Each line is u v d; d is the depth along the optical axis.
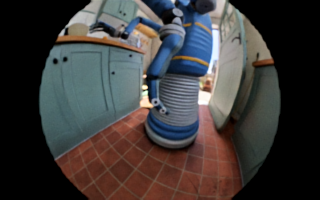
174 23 0.121
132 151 0.442
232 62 0.492
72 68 0.203
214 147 0.457
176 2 0.187
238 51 0.321
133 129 0.677
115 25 0.532
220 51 0.827
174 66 0.341
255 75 0.224
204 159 0.371
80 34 0.139
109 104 0.571
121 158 0.364
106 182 0.163
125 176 0.247
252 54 0.366
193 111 0.456
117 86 0.619
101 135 0.504
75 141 0.276
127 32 0.386
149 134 0.543
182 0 0.158
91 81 0.371
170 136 0.444
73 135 0.245
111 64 0.480
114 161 0.324
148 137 0.578
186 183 0.225
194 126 0.474
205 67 0.322
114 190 0.136
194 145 0.518
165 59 0.158
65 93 0.193
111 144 0.452
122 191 0.148
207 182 0.194
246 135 0.261
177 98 0.426
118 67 0.556
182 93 0.405
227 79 0.652
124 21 0.502
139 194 0.156
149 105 1.228
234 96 0.460
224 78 0.750
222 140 0.510
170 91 0.428
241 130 0.346
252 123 0.235
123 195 0.126
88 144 0.358
